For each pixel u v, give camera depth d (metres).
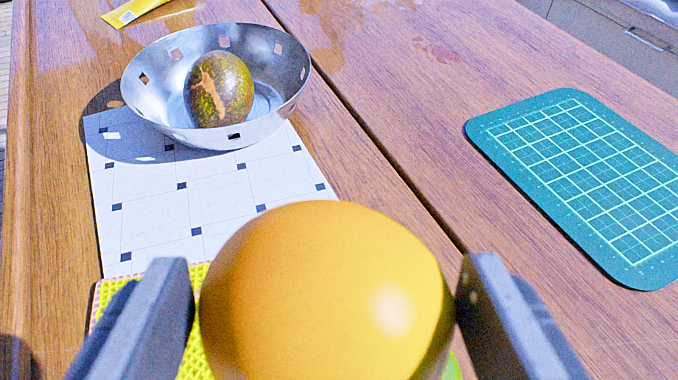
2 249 0.357
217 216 0.395
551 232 0.378
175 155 0.449
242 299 0.090
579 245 0.365
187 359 0.304
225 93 0.418
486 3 0.663
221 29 0.519
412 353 0.087
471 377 0.299
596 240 0.368
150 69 0.485
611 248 0.362
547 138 0.454
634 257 0.356
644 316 0.326
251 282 0.091
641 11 1.212
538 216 0.389
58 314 0.338
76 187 0.426
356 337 0.084
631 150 0.440
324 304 0.085
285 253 0.092
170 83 0.506
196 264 0.358
